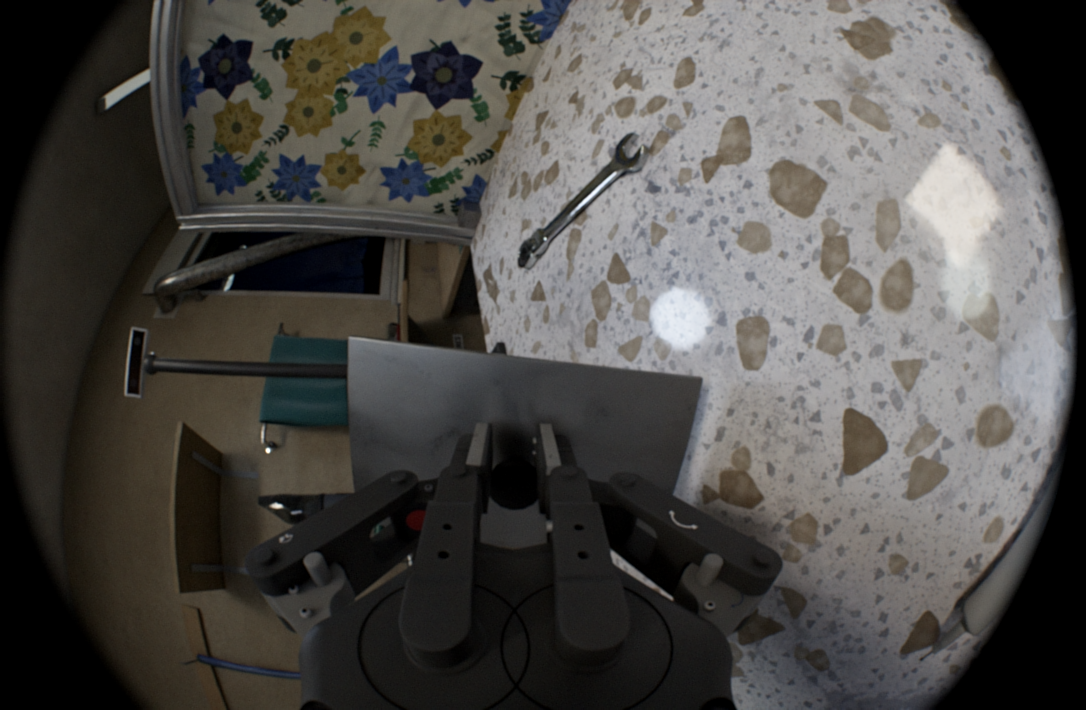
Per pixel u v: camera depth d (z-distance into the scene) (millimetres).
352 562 64
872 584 58
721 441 151
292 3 170
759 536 120
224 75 201
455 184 523
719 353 156
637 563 81
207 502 508
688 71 154
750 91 119
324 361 922
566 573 53
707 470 157
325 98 316
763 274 132
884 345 78
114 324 547
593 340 259
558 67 312
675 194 180
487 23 294
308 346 920
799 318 115
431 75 344
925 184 50
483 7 271
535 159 362
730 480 143
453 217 577
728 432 148
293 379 842
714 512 148
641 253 210
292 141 349
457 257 1107
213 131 260
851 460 87
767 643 93
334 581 53
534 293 356
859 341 89
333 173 427
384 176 467
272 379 801
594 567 54
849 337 93
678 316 182
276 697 303
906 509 57
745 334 142
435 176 498
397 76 330
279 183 398
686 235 175
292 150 362
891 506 64
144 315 666
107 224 437
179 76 146
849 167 82
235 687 243
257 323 945
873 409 81
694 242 170
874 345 82
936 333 55
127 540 281
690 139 164
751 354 138
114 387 473
